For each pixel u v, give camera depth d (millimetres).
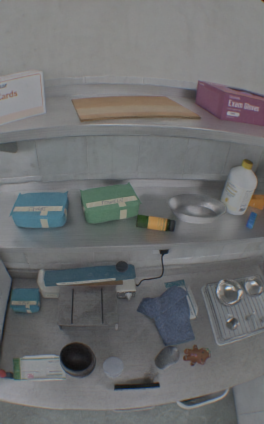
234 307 919
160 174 725
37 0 353
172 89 533
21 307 894
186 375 712
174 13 393
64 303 890
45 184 722
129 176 727
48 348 806
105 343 834
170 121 382
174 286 991
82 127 363
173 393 660
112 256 990
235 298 910
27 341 820
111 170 710
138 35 443
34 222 586
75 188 740
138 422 1137
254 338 789
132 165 701
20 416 1116
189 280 1054
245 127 405
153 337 849
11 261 996
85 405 633
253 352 739
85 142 642
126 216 625
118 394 670
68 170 702
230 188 612
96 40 451
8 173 692
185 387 674
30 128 358
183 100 526
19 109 386
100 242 573
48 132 364
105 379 718
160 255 1003
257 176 733
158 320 881
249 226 601
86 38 445
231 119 423
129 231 601
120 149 662
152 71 512
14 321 883
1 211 657
